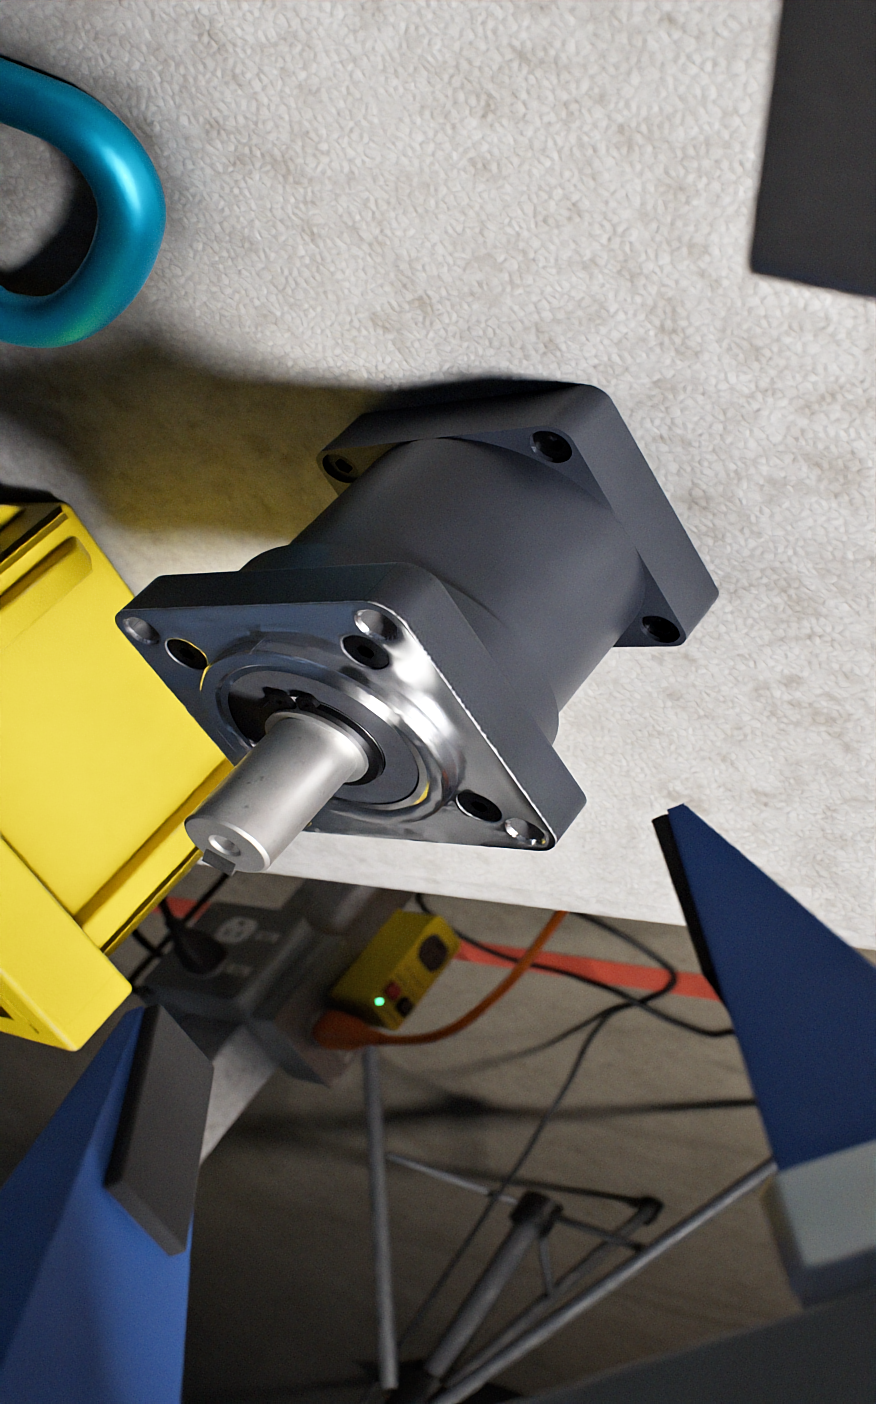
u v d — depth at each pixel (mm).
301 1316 3935
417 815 265
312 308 287
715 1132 2163
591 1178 2473
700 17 214
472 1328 1953
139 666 386
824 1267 101
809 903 355
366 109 250
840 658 293
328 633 243
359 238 270
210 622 256
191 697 276
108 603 377
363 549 256
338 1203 3135
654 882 377
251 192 273
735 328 249
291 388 306
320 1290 3675
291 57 249
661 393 266
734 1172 2229
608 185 240
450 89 240
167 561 369
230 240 284
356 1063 2556
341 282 279
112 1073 177
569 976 2005
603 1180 2458
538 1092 2325
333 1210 3183
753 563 285
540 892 407
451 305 272
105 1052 183
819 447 259
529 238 254
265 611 246
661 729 332
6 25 270
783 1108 122
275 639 251
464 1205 2820
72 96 268
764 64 215
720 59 217
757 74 217
